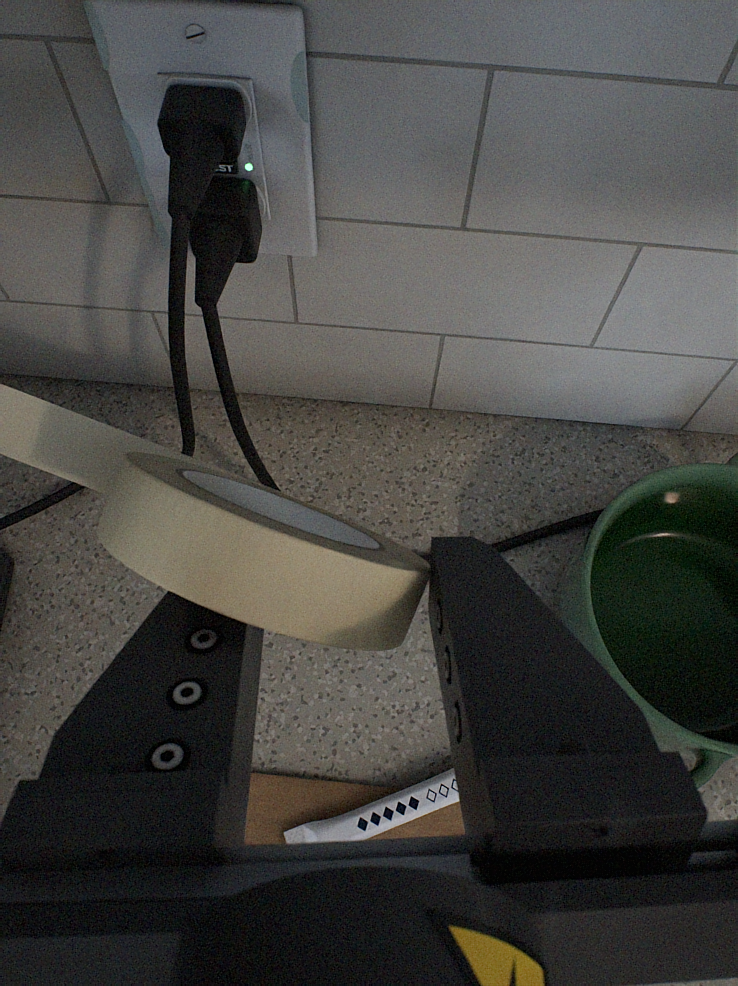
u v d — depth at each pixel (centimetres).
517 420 45.7
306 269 35.2
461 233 32.2
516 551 42.4
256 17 23.5
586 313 36.3
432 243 32.9
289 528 16.9
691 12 22.6
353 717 38.6
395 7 23.4
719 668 39.1
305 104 26.3
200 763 13.5
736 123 26.0
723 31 23.1
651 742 13.8
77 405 45.8
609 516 35.8
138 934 10.9
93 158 30.1
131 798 12.1
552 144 27.6
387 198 30.7
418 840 12.7
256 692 17.7
